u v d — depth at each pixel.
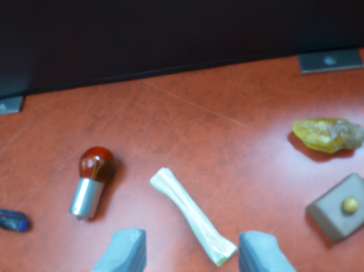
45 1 0.144
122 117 0.193
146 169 0.169
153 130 0.181
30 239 0.169
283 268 0.076
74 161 0.186
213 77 0.187
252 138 0.160
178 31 0.162
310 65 0.168
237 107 0.172
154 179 0.159
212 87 0.184
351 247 0.123
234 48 0.173
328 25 0.152
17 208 0.182
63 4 0.146
